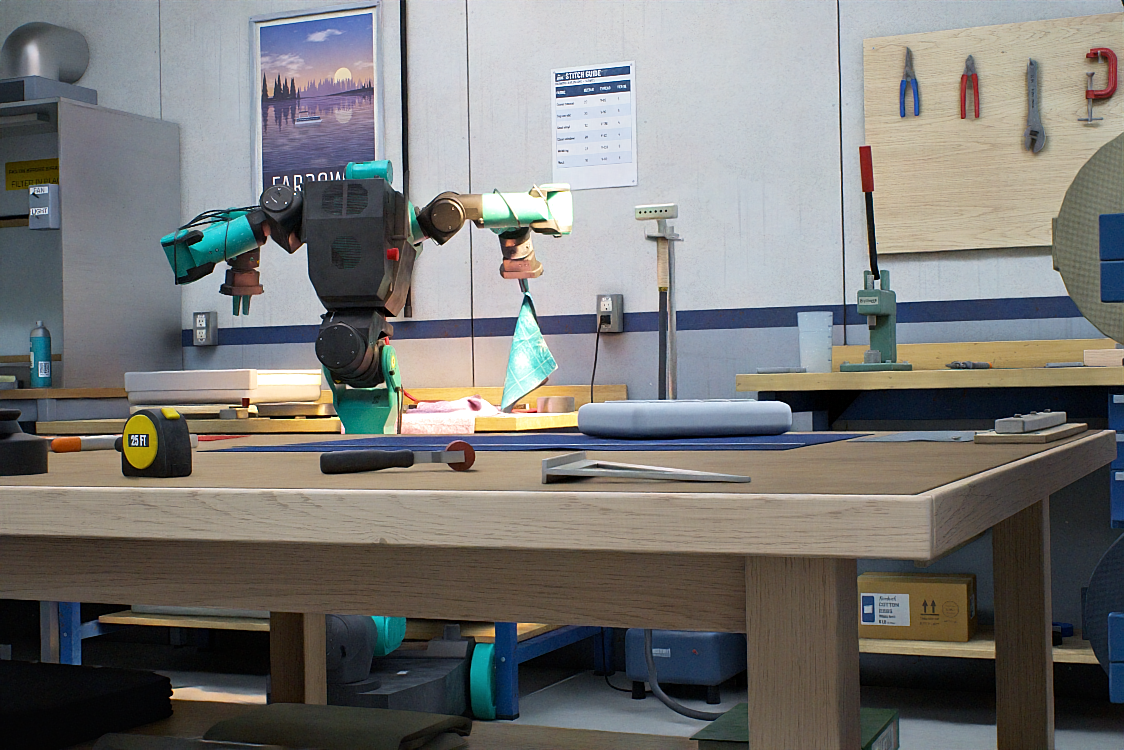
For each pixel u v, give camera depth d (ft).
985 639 13.804
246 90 18.168
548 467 4.861
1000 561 8.500
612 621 4.794
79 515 5.133
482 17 16.975
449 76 17.129
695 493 4.337
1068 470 6.753
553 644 14.852
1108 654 3.973
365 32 17.538
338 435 10.418
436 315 17.176
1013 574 8.472
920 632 13.810
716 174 15.924
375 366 13.302
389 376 13.429
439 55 17.179
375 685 12.556
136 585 5.499
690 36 16.041
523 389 14.886
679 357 16.069
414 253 13.764
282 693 10.296
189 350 18.463
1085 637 4.002
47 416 16.377
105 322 17.221
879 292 13.771
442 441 8.783
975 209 14.839
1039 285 14.675
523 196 13.560
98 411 17.125
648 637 14.286
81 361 16.860
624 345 16.307
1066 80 14.521
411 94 17.313
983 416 14.597
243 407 15.233
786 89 15.642
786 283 15.631
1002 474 5.132
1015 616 8.467
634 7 16.284
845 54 15.409
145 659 17.582
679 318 16.071
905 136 15.102
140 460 5.655
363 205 13.143
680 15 16.085
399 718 8.999
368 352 13.061
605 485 4.703
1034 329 14.691
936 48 14.990
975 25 14.919
